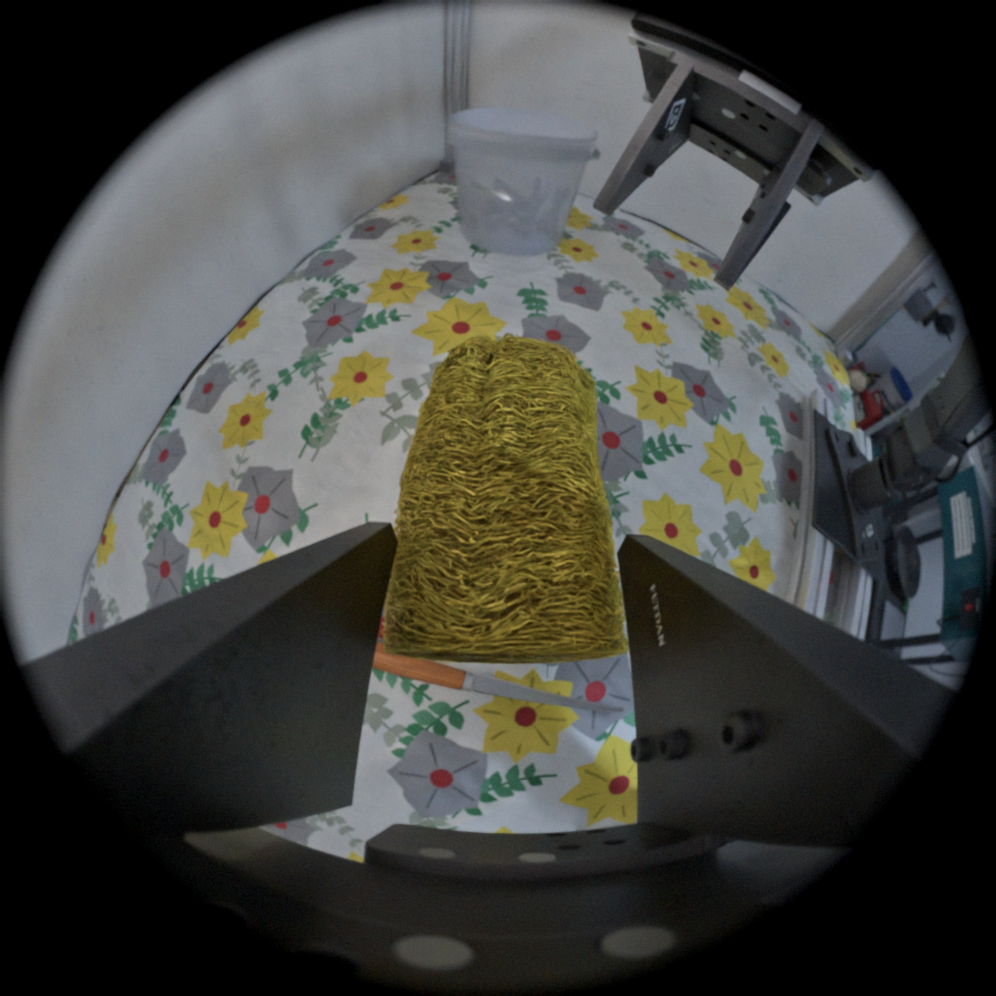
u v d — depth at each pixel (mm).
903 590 923
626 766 262
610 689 287
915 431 182
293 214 371
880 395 1382
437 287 425
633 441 367
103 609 257
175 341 318
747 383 414
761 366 430
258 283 400
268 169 275
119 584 272
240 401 357
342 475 336
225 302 359
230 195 255
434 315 407
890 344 1287
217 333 377
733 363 423
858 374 1407
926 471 183
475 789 251
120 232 153
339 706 58
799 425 402
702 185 416
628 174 77
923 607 901
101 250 145
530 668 291
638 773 61
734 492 357
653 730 60
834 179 56
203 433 342
